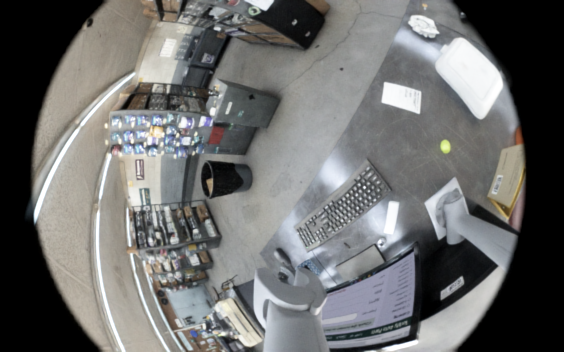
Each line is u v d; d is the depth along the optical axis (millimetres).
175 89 2366
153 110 1407
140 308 1590
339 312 326
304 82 1842
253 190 2670
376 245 470
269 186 2388
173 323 3703
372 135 481
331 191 610
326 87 1635
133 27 955
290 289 172
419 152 365
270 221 2409
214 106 1815
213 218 4035
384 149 455
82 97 512
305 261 663
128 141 1380
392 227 417
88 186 972
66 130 351
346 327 242
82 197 773
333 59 1507
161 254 2596
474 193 205
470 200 217
